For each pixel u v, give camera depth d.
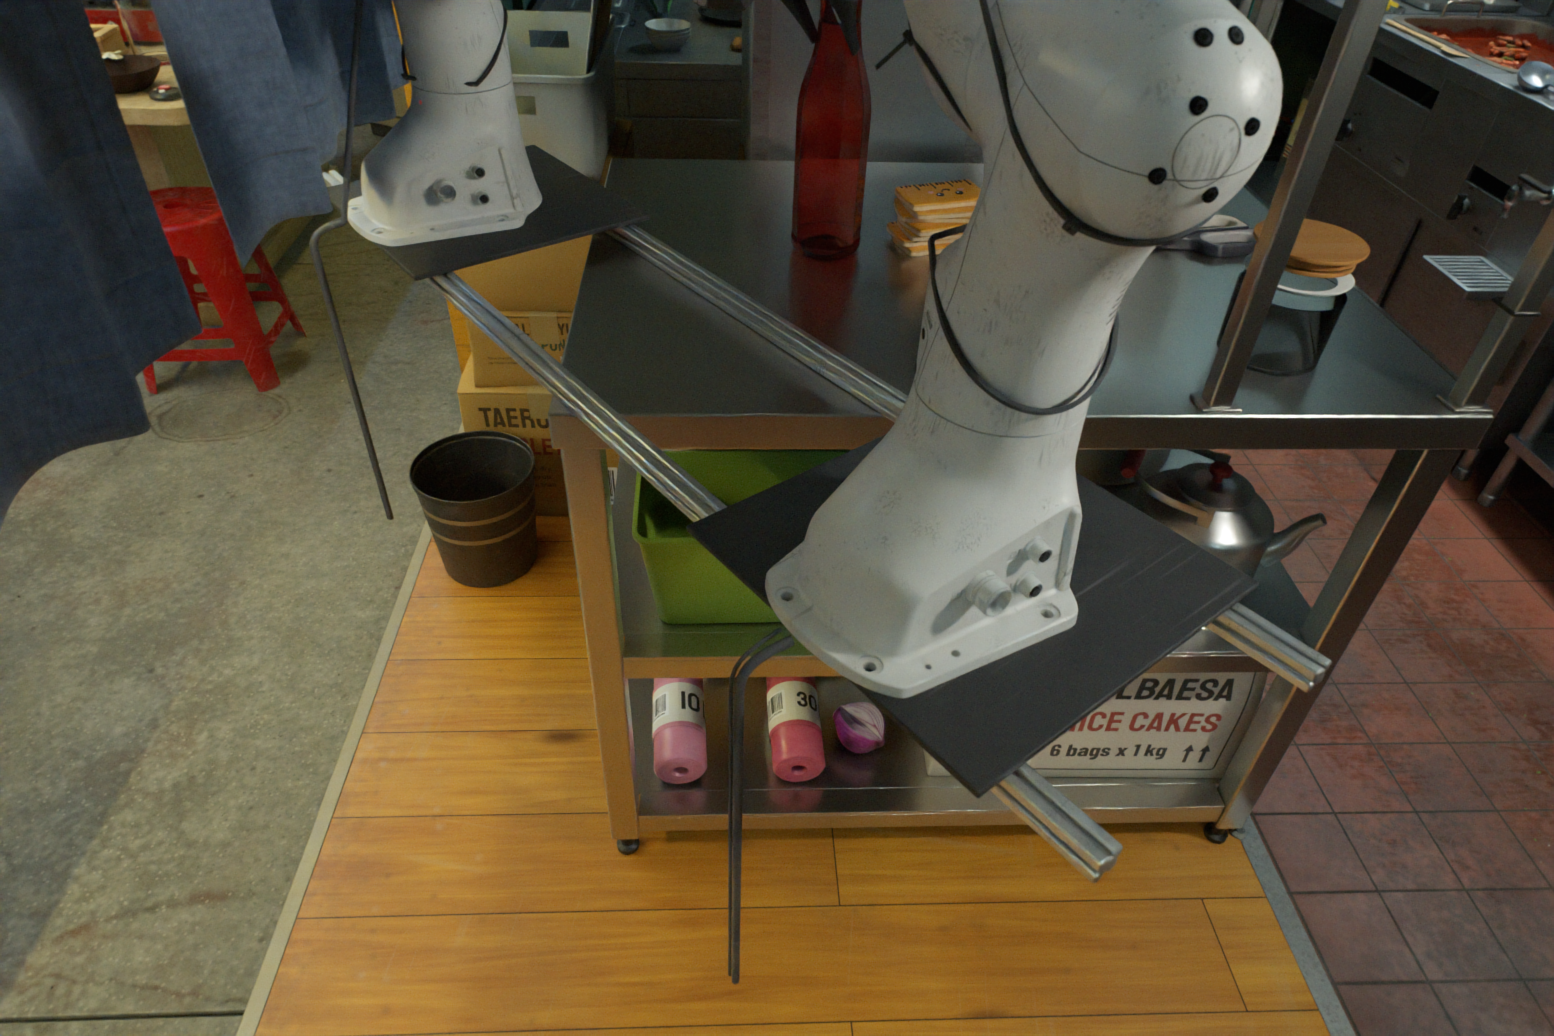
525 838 1.380
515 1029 1.181
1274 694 1.225
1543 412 2.292
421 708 1.552
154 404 2.651
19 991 1.453
